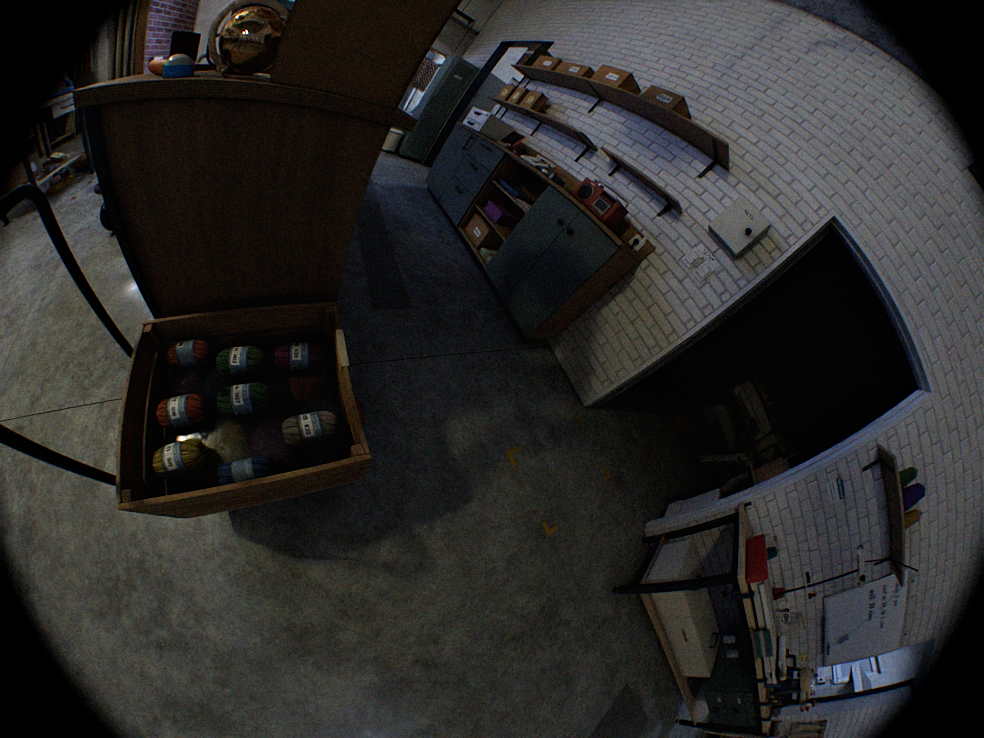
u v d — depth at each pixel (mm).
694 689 501
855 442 403
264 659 224
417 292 1393
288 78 143
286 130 215
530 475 1161
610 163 1218
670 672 736
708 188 836
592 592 936
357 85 219
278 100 154
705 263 977
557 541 1025
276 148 232
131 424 156
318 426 459
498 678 510
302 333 590
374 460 816
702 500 1373
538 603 792
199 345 338
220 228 275
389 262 1395
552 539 1019
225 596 271
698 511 1138
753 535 804
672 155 911
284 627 327
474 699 420
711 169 779
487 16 1344
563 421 1505
